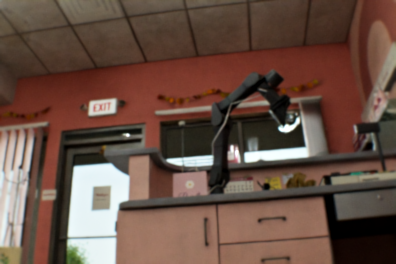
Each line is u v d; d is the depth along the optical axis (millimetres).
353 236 1829
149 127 4417
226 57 4666
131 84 4693
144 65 4782
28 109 4761
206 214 1611
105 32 4260
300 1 3919
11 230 3707
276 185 2107
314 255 1483
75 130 4566
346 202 1535
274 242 1526
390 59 3010
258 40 4471
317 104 4177
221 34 4360
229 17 4117
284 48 4609
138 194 1856
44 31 4196
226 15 4089
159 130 4384
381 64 3433
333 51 4502
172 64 4731
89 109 4572
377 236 1919
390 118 3004
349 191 1561
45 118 4667
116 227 1640
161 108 4497
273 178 2125
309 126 4078
